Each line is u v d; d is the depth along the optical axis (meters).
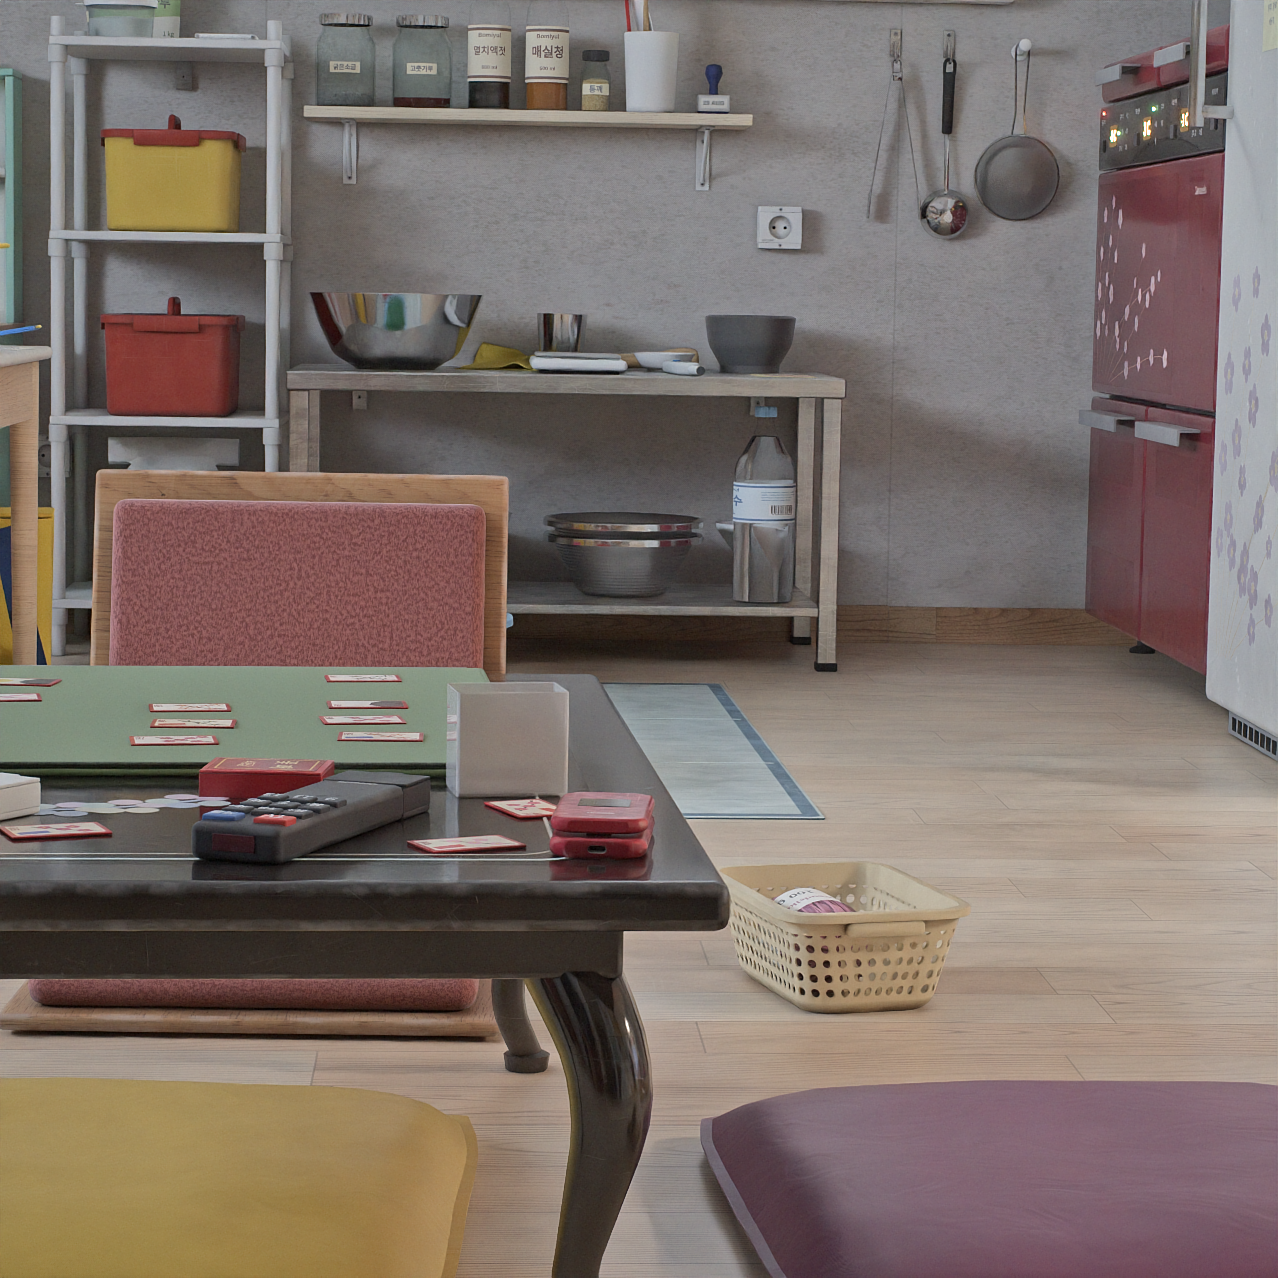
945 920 2.729
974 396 5.589
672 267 5.540
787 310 5.558
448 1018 2.611
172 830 1.785
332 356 5.528
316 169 5.493
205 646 2.984
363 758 2.004
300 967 1.690
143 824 1.803
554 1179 2.213
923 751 4.302
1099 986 2.860
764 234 5.504
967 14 5.519
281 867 1.678
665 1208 2.148
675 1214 2.134
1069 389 5.596
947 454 5.598
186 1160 2.039
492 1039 2.620
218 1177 1.995
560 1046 1.707
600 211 5.524
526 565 5.582
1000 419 5.596
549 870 1.683
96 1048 2.566
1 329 5.200
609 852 1.717
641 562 5.241
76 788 1.926
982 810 3.820
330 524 2.998
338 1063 2.530
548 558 5.583
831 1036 2.651
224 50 5.181
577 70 5.497
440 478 3.031
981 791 3.966
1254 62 4.333
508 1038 2.496
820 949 2.705
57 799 1.884
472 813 1.860
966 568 5.621
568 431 5.561
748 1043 2.621
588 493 5.574
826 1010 2.728
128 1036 2.608
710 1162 2.194
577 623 5.594
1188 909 3.226
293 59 5.472
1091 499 5.531
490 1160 2.258
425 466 5.556
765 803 3.825
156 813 1.841
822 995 2.720
